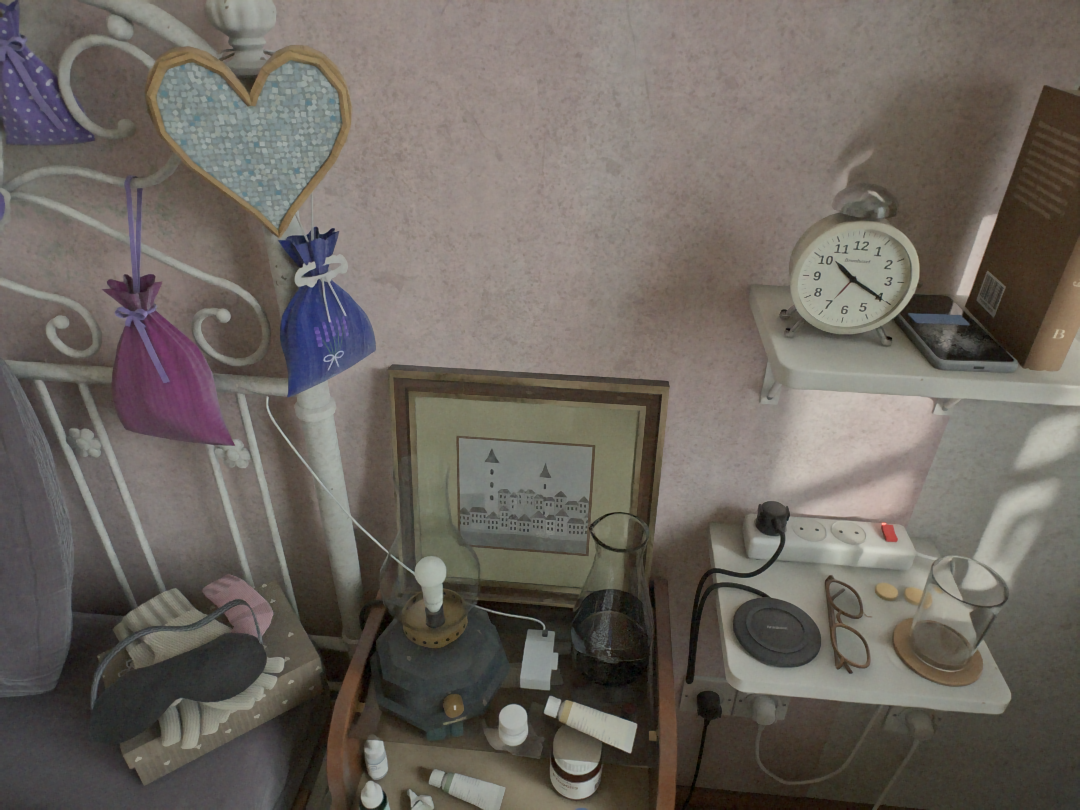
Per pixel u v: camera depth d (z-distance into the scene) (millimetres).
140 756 792
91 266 850
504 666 868
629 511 907
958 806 1255
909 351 655
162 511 1056
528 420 873
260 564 1096
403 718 817
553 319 828
